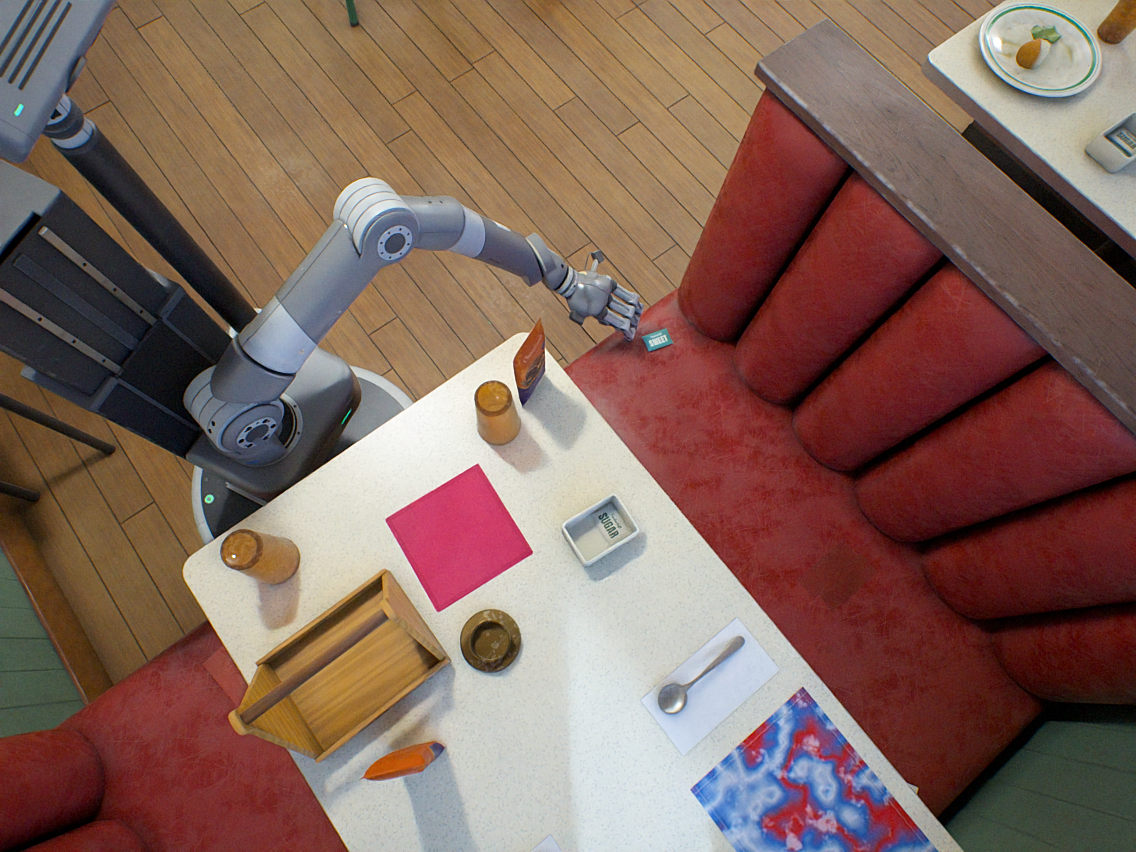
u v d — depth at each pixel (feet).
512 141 7.194
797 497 4.537
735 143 7.245
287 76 7.390
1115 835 3.219
